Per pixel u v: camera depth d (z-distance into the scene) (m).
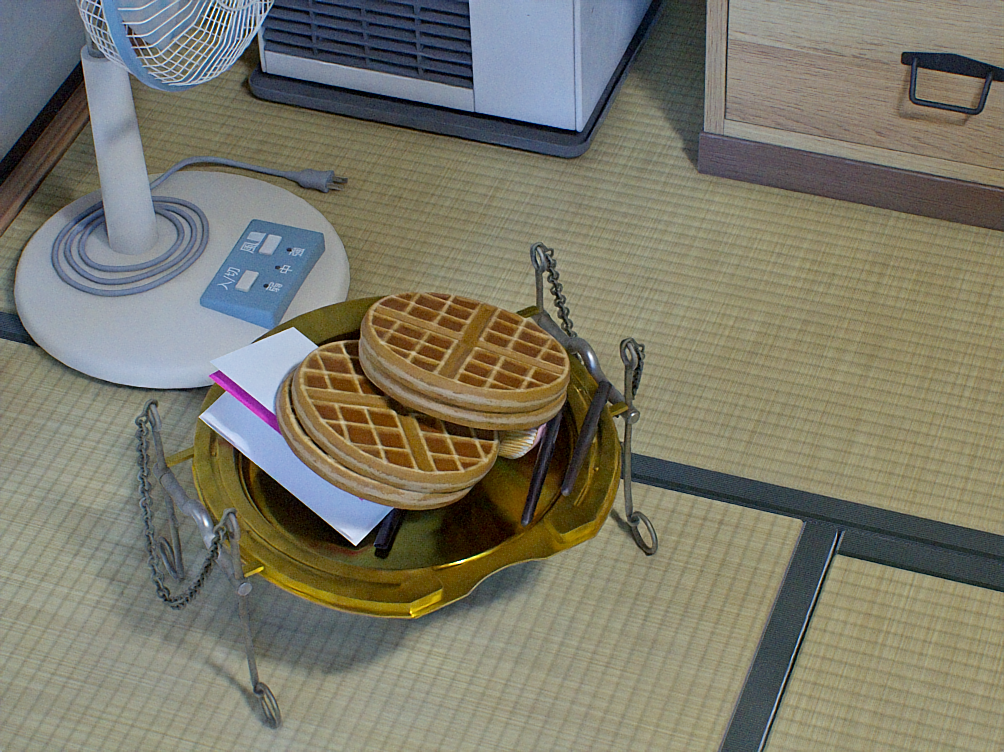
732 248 2.568
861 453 2.352
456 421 2.080
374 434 2.064
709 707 2.142
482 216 2.618
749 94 2.572
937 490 2.314
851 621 2.205
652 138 2.702
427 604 2.036
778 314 2.494
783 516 2.298
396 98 2.755
